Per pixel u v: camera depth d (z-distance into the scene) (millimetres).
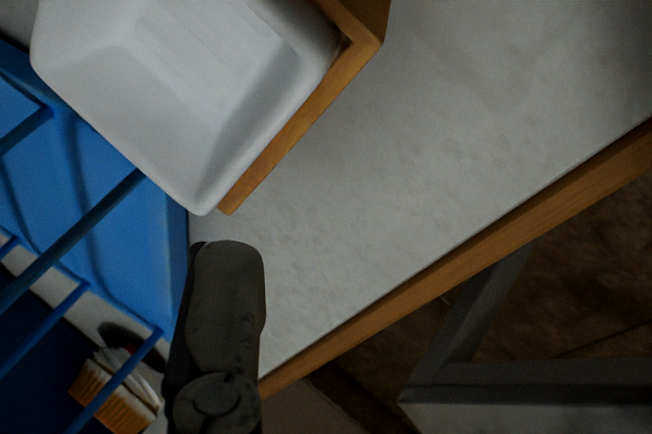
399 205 302
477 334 628
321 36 204
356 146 293
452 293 1656
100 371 535
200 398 105
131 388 535
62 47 276
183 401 105
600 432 477
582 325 1501
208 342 115
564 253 1399
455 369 580
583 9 207
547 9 213
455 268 309
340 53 215
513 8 218
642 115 219
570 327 1524
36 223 464
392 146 282
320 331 404
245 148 244
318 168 314
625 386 463
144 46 284
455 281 315
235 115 275
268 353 456
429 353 616
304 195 332
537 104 236
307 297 388
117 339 581
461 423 562
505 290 659
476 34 231
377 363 2031
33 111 372
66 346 604
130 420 536
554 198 257
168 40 273
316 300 385
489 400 526
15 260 586
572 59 219
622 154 231
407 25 242
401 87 261
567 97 228
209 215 386
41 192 430
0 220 493
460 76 244
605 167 237
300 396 2084
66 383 593
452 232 296
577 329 1517
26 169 420
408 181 290
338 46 215
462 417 555
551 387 498
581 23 210
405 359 1942
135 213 386
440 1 230
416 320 1799
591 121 229
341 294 369
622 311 1417
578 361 504
